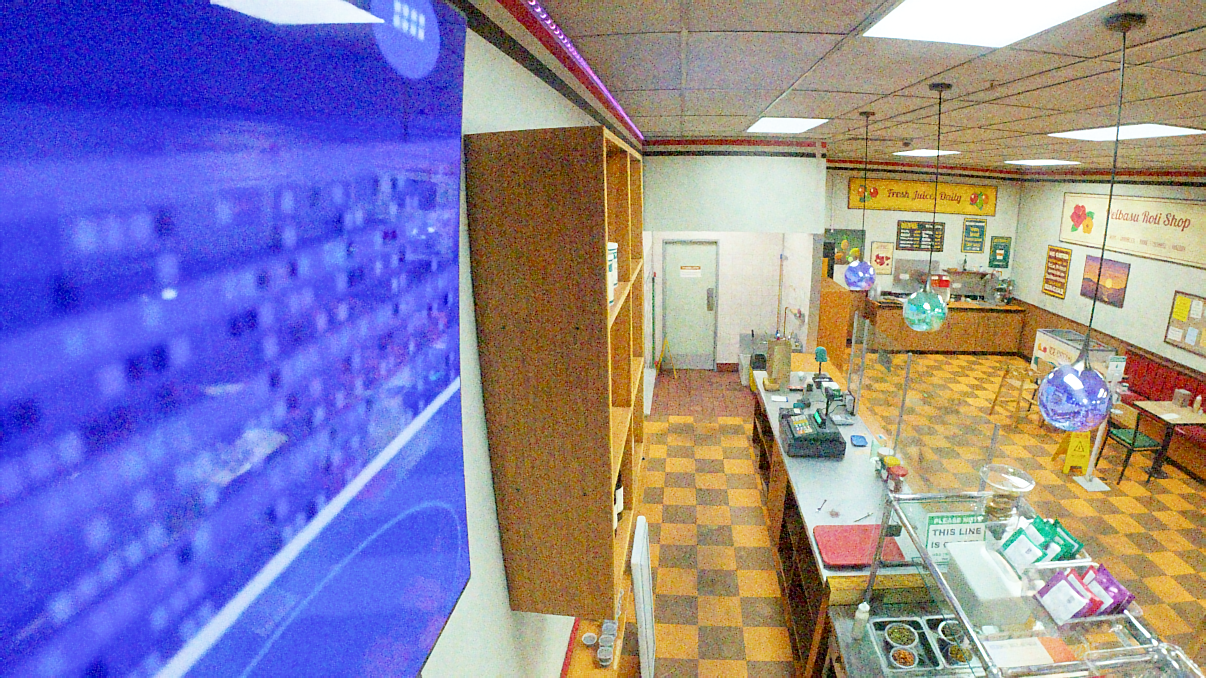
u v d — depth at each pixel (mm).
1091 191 6539
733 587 3788
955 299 8984
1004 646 1557
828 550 2724
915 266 9085
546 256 1077
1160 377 5242
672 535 4455
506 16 1235
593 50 2057
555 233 1061
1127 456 4771
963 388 7315
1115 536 3760
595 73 2497
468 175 1049
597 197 1030
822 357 5306
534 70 1513
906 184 8694
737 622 3441
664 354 8529
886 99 2949
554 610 1346
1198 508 3915
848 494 3265
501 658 1283
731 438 6179
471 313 1116
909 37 1647
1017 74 1982
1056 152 4889
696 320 8301
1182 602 2927
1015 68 1890
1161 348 5326
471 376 1122
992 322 8527
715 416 6791
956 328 8651
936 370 8116
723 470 5481
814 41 1845
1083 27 1297
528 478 1233
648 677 2847
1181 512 3906
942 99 2751
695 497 5014
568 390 1155
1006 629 2095
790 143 5662
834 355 6386
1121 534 3770
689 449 5960
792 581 3453
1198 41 1206
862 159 8702
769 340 5459
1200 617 2763
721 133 5485
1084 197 6693
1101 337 6455
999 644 1570
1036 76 1945
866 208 8924
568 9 1535
